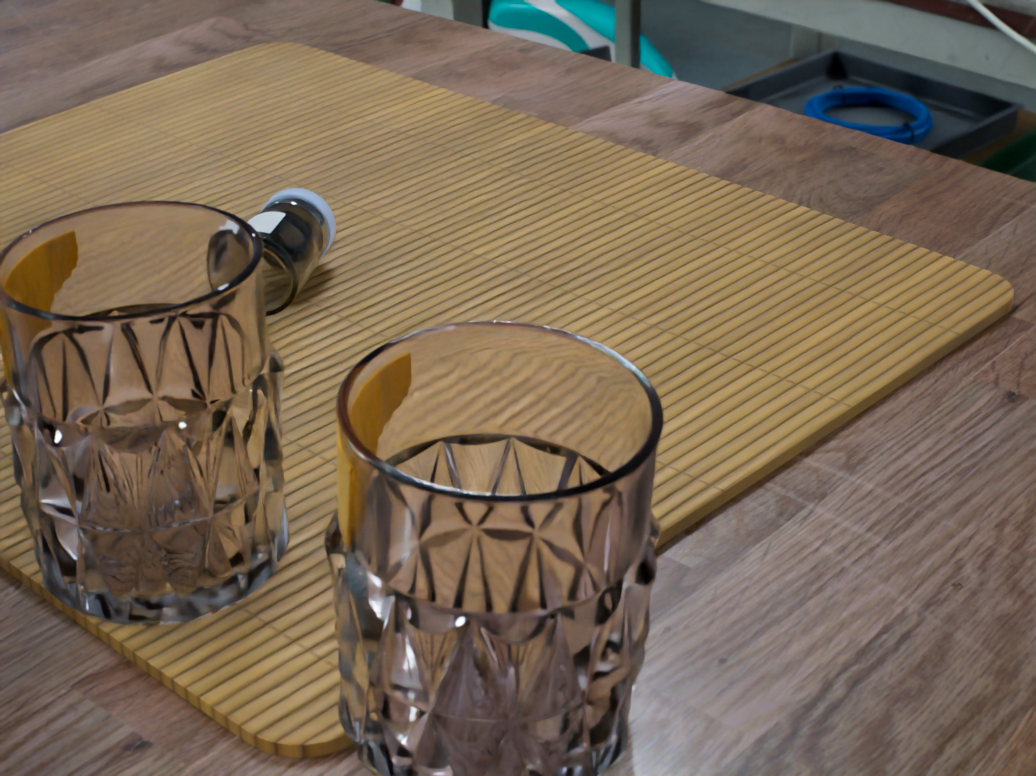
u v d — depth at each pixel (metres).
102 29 0.928
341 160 0.755
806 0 1.609
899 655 0.474
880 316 0.630
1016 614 0.488
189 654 0.473
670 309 0.636
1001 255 0.681
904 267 0.663
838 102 2.322
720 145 0.775
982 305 0.636
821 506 0.536
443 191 0.726
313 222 0.651
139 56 0.889
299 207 0.650
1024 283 0.660
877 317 0.629
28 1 0.977
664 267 0.664
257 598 0.494
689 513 0.527
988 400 0.588
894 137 2.201
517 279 0.657
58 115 0.810
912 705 0.457
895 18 1.553
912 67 3.561
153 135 0.785
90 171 0.752
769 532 0.525
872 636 0.482
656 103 0.818
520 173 0.740
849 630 0.484
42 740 0.449
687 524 0.527
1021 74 1.490
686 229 0.692
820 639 0.481
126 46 0.903
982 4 1.484
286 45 0.883
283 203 0.650
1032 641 0.478
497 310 0.637
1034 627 0.483
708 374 0.596
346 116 0.798
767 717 0.454
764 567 0.510
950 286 0.649
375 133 0.780
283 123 0.793
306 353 0.612
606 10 2.916
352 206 0.715
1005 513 0.531
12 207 0.723
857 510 0.534
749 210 0.707
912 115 2.301
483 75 0.852
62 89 0.852
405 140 0.773
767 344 0.613
